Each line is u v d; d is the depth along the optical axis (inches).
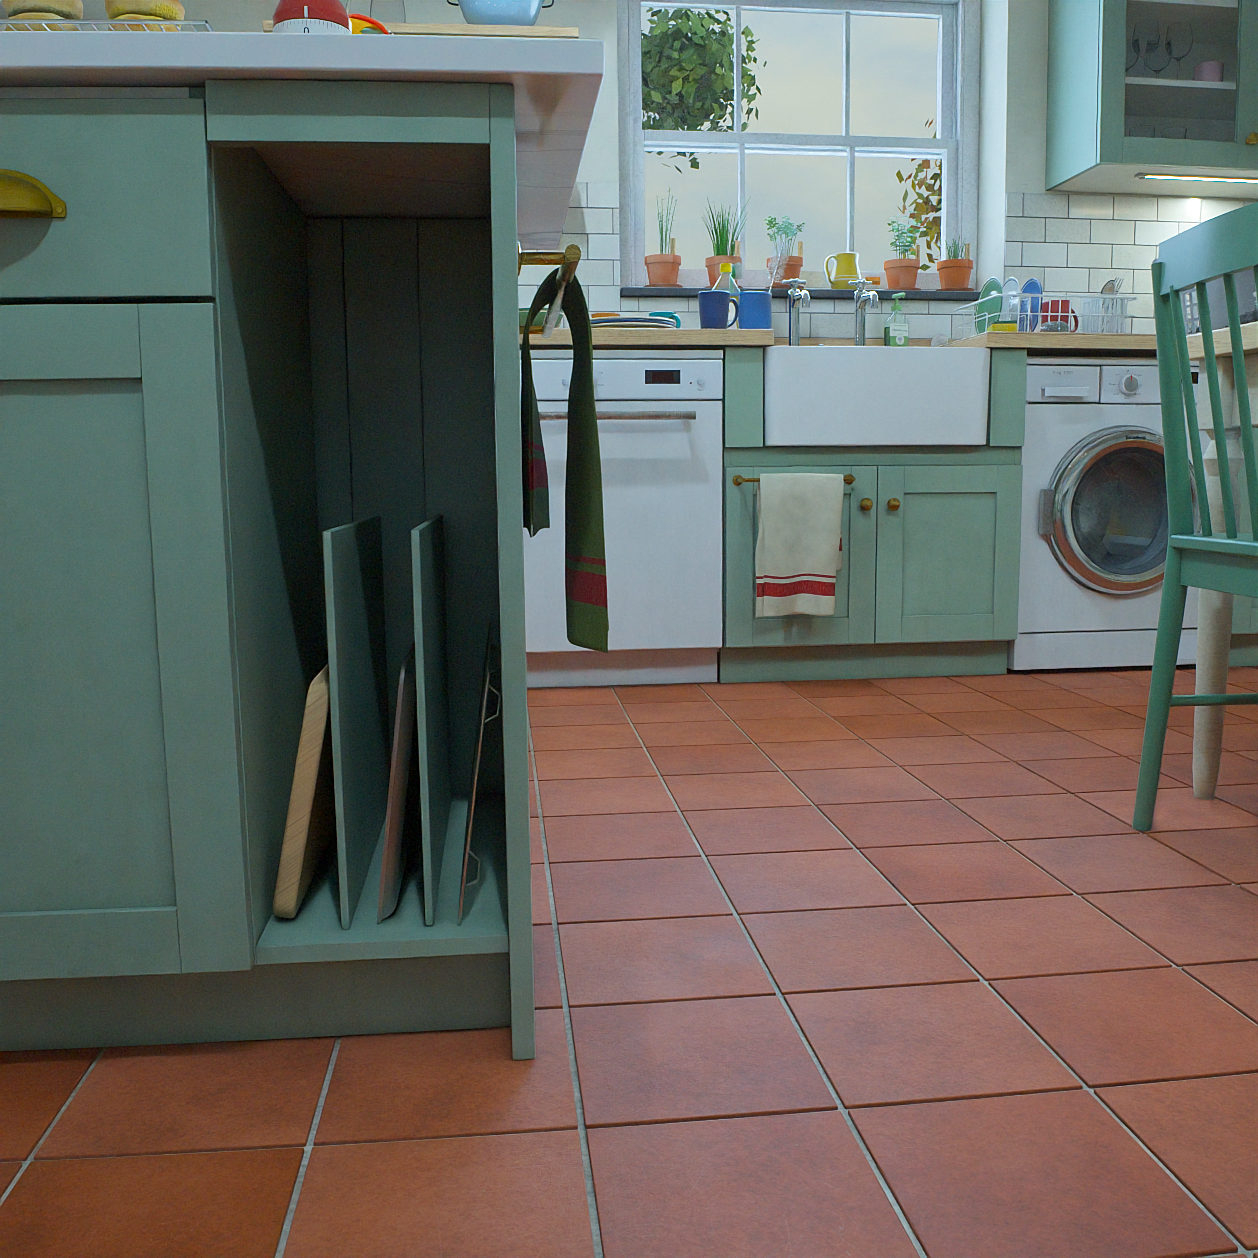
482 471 59.51
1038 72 136.30
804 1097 39.68
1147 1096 39.20
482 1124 38.21
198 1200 34.03
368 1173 35.45
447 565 59.95
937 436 115.76
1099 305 124.90
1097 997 46.87
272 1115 38.76
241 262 42.03
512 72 37.04
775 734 96.01
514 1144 37.02
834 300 136.88
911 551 118.24
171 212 37.23
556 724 100.83
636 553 114.52
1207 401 72.13
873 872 62.33
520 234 61.99
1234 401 70.74
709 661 120.21
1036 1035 44.10
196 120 36.93
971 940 52.96
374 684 53.93
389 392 58.46
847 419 114.48
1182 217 140.19
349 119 37.46
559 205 55.44
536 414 54.13
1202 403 72.66
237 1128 37.95
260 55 36.09
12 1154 36.30
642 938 53.77
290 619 50.56
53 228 36.88
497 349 38.98
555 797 77.78
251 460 43.20
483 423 59.19
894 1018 45.42
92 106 36.52
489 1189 34.62
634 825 71.33
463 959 44.56
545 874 62.67
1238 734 93.65
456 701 60.95
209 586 38.96
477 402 59.02
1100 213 138.98
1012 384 116.77
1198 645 74.35
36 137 36.45
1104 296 123.47
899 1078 40.83
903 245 139.70
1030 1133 37.16
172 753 39.56
